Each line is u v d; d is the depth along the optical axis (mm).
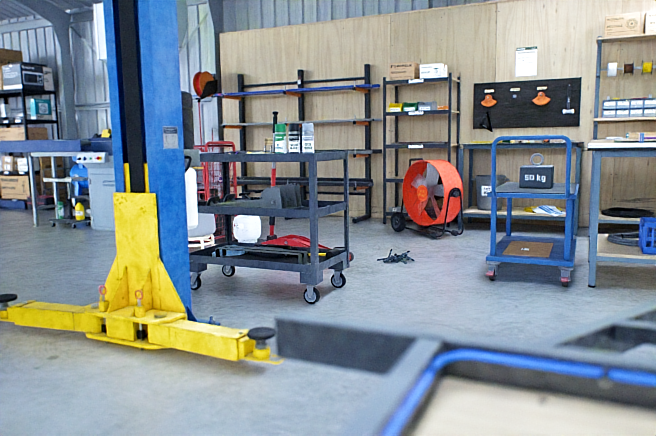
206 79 7463
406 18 6462
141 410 2014
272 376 2287
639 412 966
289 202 3537
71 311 2752
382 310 3152
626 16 5285
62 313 2759
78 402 2086
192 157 2942
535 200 6120
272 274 4061
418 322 2934
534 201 6126
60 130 9448
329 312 3132
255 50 7356
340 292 3544
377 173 6857
